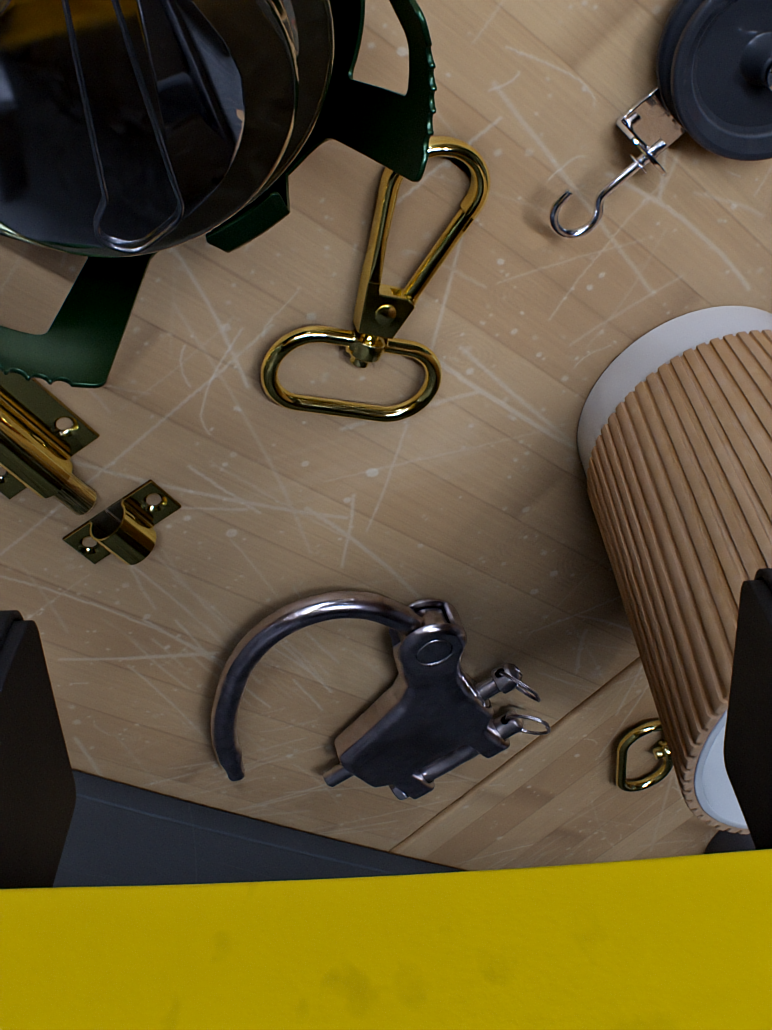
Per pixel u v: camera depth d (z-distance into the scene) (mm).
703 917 79
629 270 303
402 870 468
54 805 148
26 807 137
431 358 299
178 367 289
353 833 457
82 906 83
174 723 382
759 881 82
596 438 322
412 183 270
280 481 323
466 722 398
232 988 76
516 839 494
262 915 82
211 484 317
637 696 441
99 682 360
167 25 174
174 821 400
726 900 81
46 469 287
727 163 287
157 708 375
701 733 251
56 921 82
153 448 304
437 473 336
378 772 405
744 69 257
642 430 299
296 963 78
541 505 355
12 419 279
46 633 340
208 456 310
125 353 282
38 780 143
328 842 449
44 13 168
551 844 505
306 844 439
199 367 290
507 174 275
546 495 353
